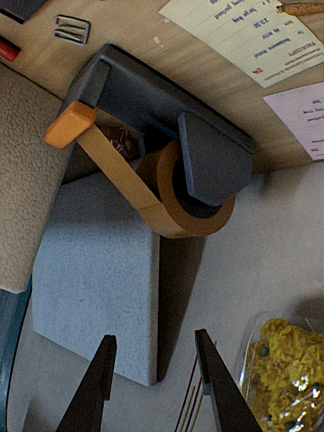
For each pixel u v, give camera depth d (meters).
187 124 0.370
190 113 0.374
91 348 0.597
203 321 0.484
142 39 0.317
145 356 0.485
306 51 0.271
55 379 0.701
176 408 0.448
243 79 0.337
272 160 0.467
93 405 0.090
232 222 0.518
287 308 0.397
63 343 0.682
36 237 0.414
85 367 0.639
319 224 0.408
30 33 0.330
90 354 0.598
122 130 0.480
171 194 0.373
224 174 0.391
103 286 0.582
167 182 0.372
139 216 0.526
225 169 0.393
